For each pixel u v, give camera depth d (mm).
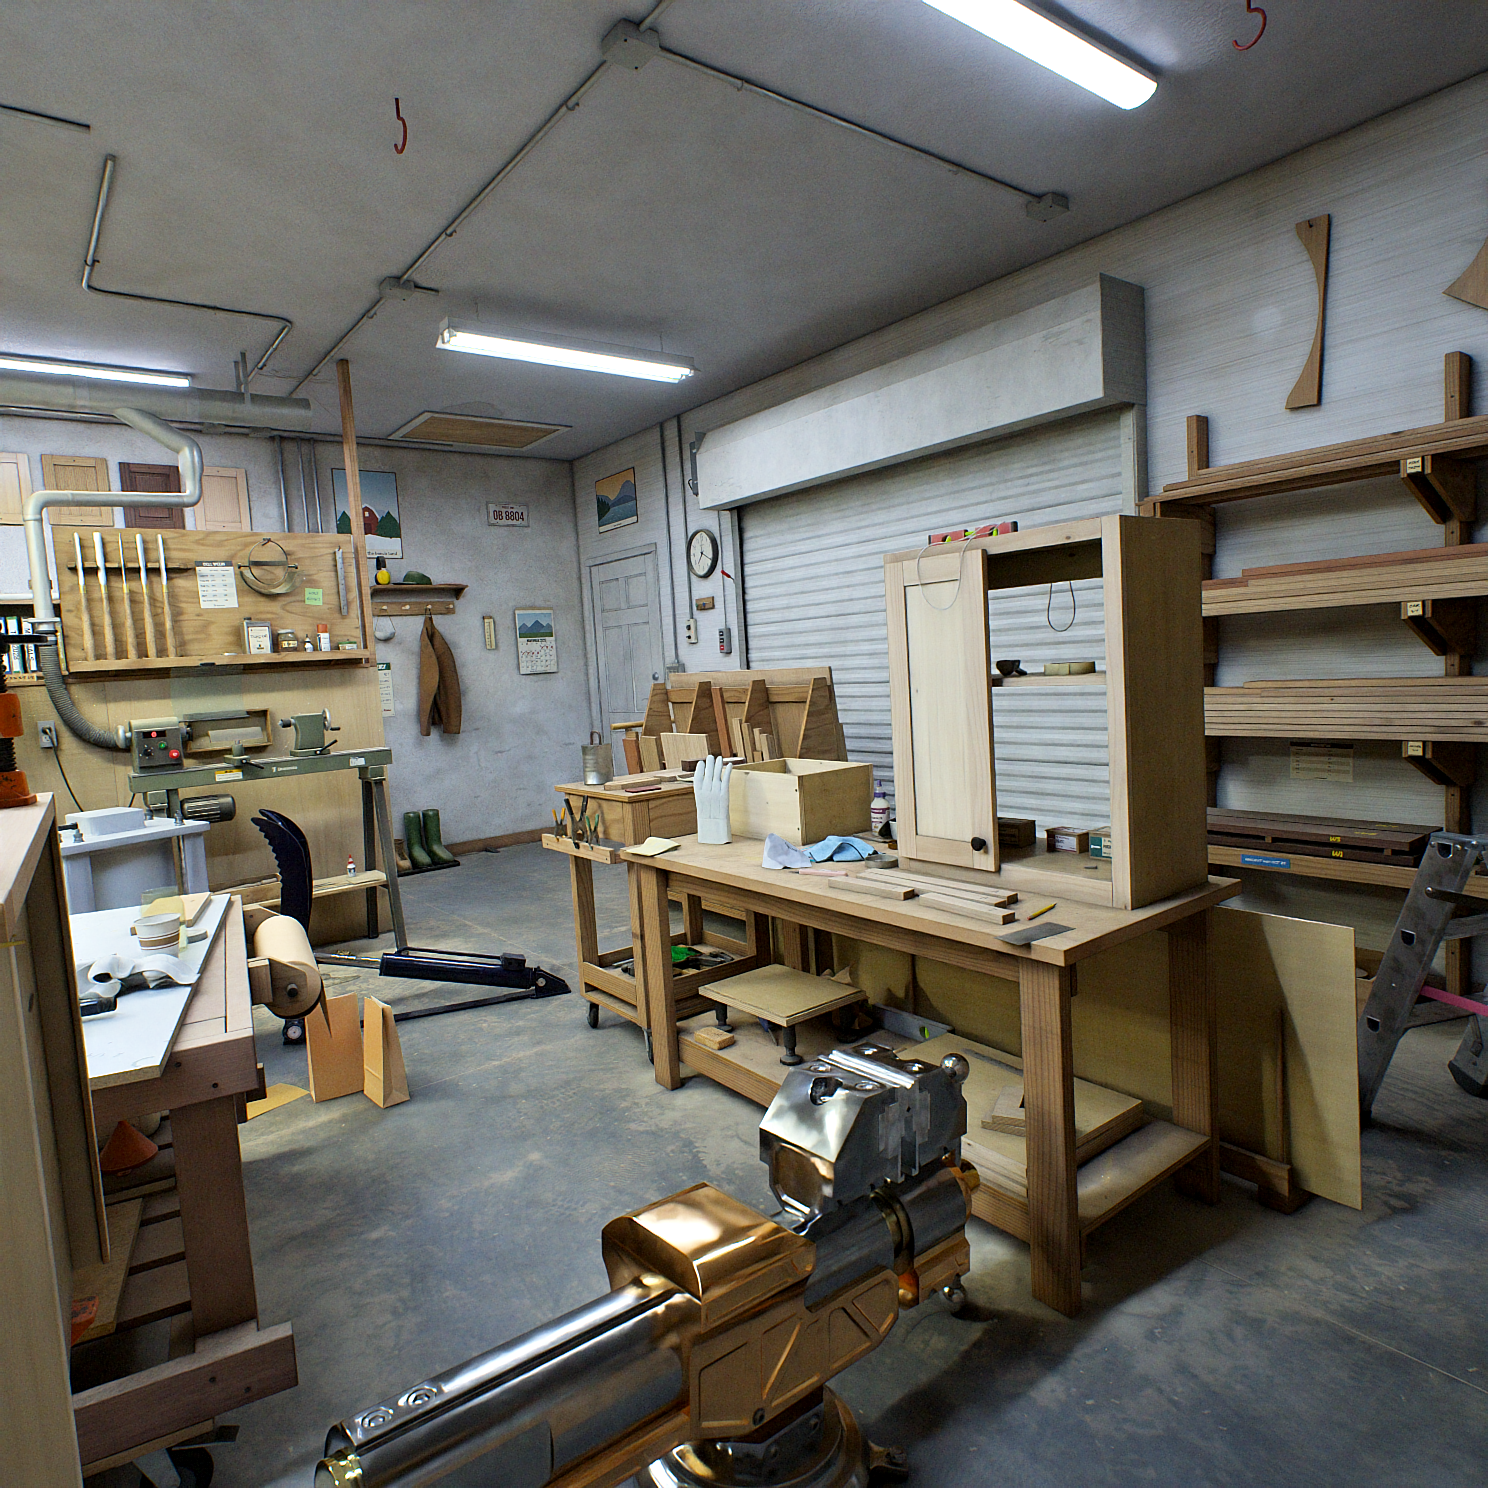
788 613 5438
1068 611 4023
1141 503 3353
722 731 4126
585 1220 2206
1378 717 2847
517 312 4202
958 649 2131
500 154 2915
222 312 3953
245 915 2384
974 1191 1813
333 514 6240
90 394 4132
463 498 6763
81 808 3931
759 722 4362
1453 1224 1992
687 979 3112
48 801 851
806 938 3151
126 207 3089
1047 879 2023
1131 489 3703
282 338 4281
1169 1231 2029
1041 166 3201
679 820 3074
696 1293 1274
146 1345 1876
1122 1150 2059
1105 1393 1606
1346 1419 1523
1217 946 2147
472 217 3305
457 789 6796
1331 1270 1875
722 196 3268
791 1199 1555
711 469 5423
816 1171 1503
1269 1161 2080
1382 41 2627
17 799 822
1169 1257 1945
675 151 2962
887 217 3507
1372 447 2821
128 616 4090
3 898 435
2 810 802
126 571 4137
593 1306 1306
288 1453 1589
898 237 3683
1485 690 2648
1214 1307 1793
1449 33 2610
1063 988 1739
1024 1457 1490
